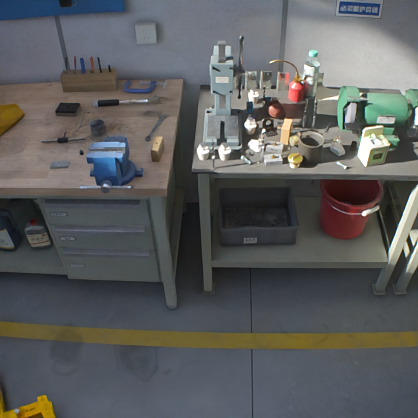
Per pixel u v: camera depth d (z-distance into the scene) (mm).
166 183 1644
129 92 2058
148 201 1740
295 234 2121
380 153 1691
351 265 2108
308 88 1993
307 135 1734
